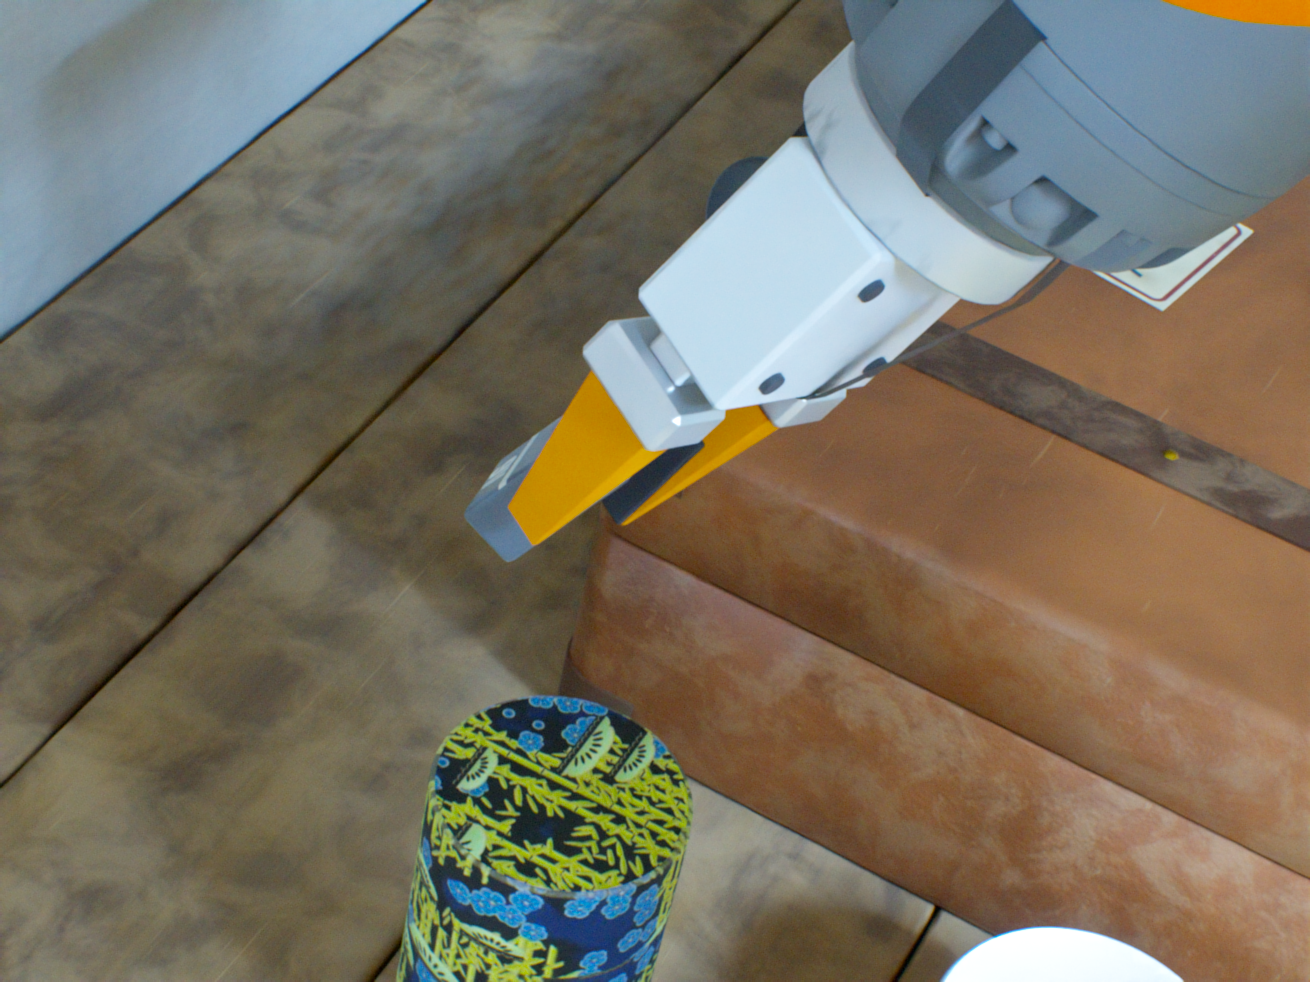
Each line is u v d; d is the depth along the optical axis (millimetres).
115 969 883
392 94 1284
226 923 904
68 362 1102
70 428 1072
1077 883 919
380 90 1285
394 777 965
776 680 936
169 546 1032
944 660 893
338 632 1014
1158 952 918
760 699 944
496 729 781
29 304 1123
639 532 929
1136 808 888
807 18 1400
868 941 945
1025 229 528
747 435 625
